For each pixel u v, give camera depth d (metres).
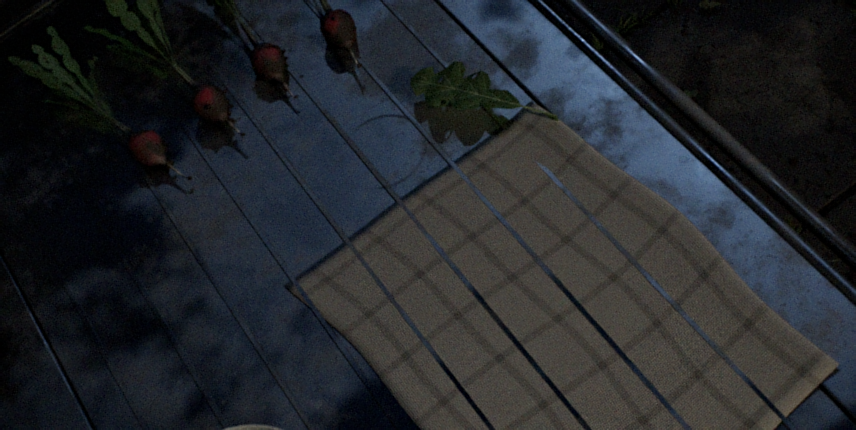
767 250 0.814
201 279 0.926
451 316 0.852
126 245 0.961
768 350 0.778
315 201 0.932
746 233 0.824
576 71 0.929
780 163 1.861
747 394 0.769
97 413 0.890
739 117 1.921
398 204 0.911
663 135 0.880
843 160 1.836
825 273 0.792
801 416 0.754
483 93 0.925
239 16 1.031
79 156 1.022
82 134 1.033
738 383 0.774
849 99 1.885
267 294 0.903
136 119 1.026
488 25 0.974
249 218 0.941
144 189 0.985
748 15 2.014
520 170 0.898
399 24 1.002
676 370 0.789
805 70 1.932
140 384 0.893
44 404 0.904
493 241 0.874
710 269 0.816
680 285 0.818
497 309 0.846
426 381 0.832
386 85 0.973
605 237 0.852
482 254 0.871
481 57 0.962
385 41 0.997
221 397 0.869
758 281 0.804
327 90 0.987
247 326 0.893
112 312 0.932
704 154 0.858
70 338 0.930
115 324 0.926
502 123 0.923
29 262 0.978
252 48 1.032
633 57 1.014
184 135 1.003
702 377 0.782
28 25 1.120
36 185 1.018
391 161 0.934
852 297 0.778
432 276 0.873
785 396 0.761
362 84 0.980
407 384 0.834
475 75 0.955
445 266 0.874
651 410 0.780
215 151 0.985
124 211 0.979
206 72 1.032
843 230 1.779
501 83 0.944
